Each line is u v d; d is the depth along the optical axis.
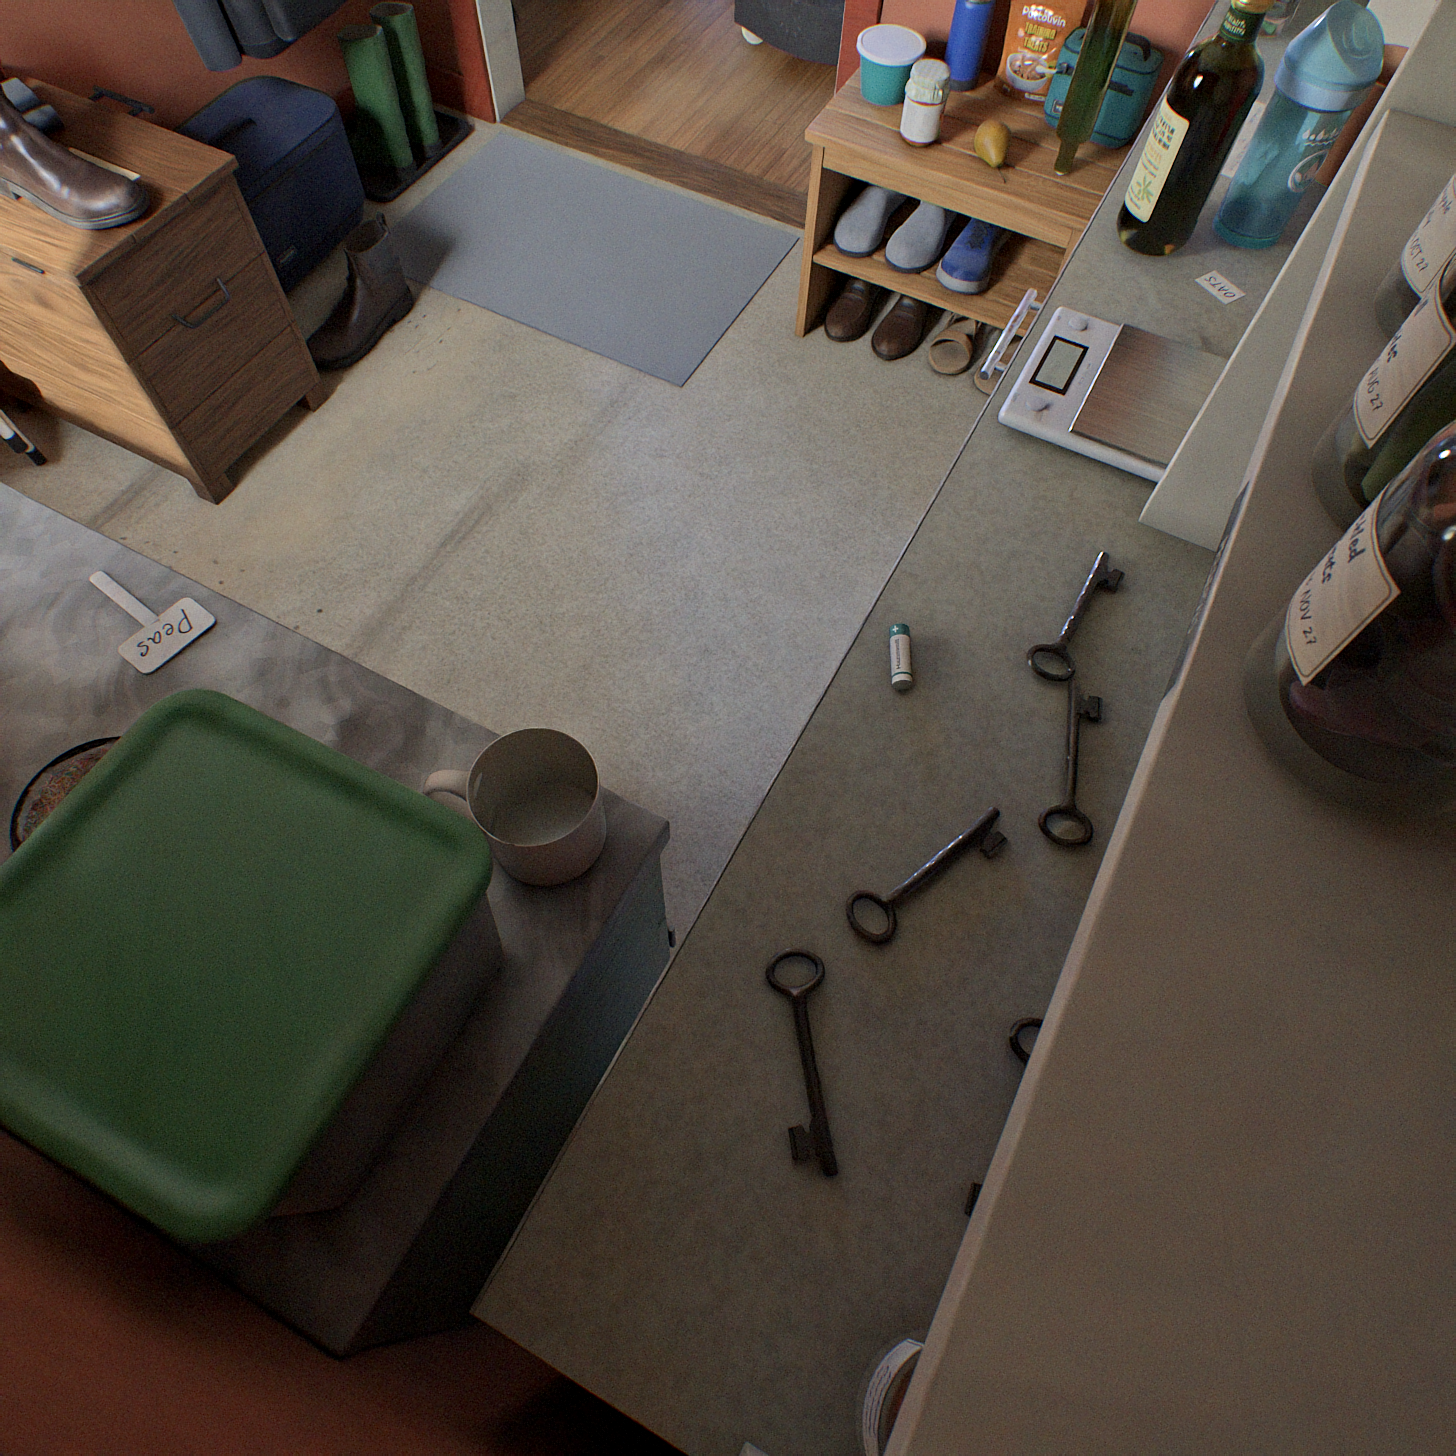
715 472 1.998
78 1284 0.402
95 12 1.890
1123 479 0.805
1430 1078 0.272
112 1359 0.354
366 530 1.905
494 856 0.636
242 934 0.458
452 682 1.746
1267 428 0.400
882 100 1.833
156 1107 0.421
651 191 2.429
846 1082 0.574
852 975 0.604
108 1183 0.404
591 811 0.572
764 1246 0.532
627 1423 0.798
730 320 2.210
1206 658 0.337
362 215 2.314
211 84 2.158
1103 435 0.797
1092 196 1.724
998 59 1.889
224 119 2.082
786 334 2.199
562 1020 0.638
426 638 1.789
